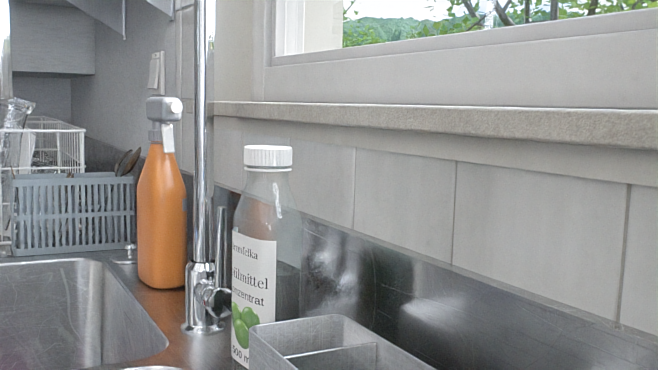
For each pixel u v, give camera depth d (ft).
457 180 1.678
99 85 6.341
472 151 1.605
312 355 1.681
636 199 1.225
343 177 2.199
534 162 1.429
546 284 1.427
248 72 3.642
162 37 4.200
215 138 3.350
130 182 3.979
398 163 1.909
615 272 1.271
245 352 2.066
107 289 3.574
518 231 1.495
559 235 1.390
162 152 3.165
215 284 2.416
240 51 3.607
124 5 5.142
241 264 2.059
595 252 1.310
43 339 3.699
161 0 3.922
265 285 1.979
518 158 1.470
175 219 3.130
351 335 1.888
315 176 2.379
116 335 3.341
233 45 3.586
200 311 2.555
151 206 3.120
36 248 3.785
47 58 6.330
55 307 3.714
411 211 1.860
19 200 3.714
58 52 6.367
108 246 3.967
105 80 6.047
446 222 1.724
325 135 2.274
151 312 2.821
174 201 3.117
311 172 2.406
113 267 3.562
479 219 1.610
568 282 1.373
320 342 1.927
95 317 3.749
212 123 2.518
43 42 6.298
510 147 1.491
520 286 1.496
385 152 1.968
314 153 2.380
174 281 3.165
